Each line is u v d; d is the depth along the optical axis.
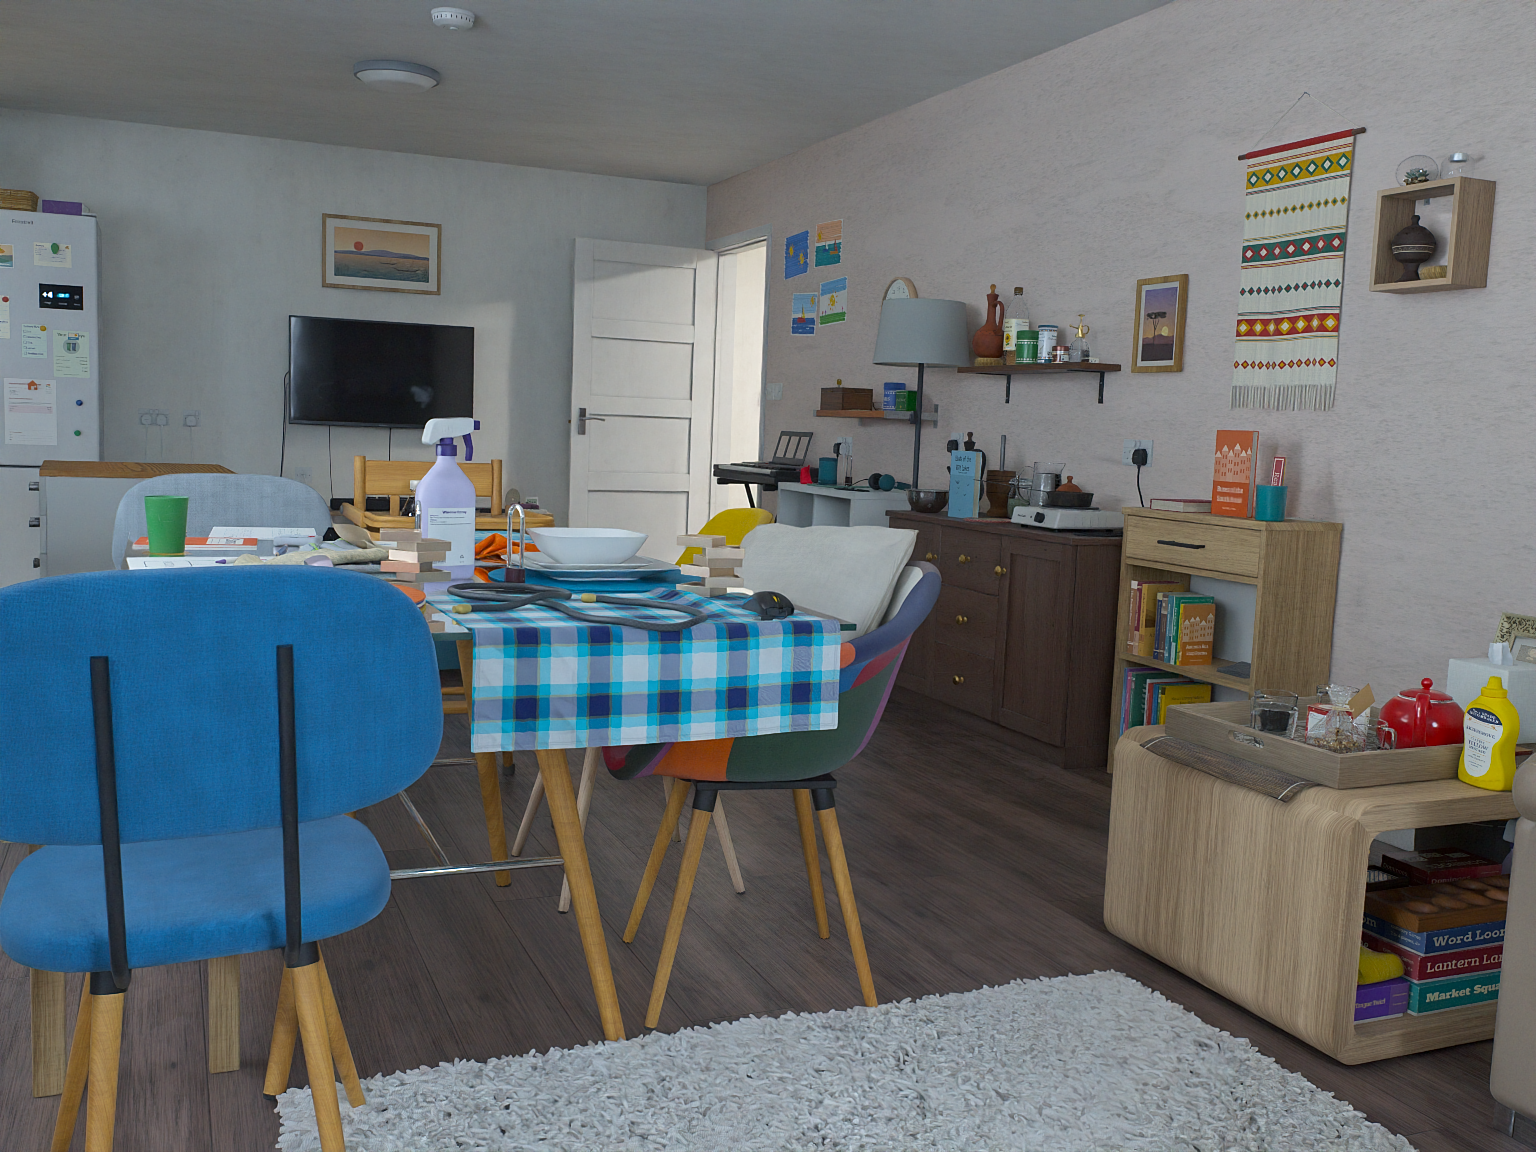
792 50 5.178
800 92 5.822
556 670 1.781
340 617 1.443
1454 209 3.327
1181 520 3.990
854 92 5.785
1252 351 4.108
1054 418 5.035
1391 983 2.387
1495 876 2.626
